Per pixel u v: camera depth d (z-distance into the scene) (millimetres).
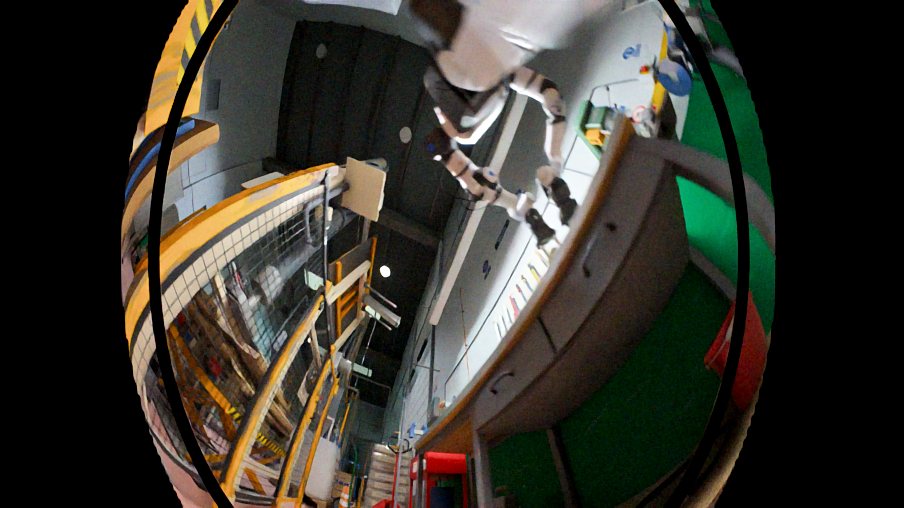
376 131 6347
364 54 4950
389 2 624
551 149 601
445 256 6086
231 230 280
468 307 2794
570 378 472
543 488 659
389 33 4640
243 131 3742
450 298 3991
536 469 772
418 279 9473
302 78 4871
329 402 1540
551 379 454
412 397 4746
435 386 3215
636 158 271
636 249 268
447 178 7318
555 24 72
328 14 3471
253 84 3284
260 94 3881
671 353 334
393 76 5475
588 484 449
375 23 4083
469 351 2296
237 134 3473
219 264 345
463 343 2569
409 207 7803
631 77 627
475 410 701
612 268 315
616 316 354
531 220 746
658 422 286
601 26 844
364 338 11601
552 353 430
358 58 4986
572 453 619
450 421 930
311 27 3910
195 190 1998
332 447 1926
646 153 246
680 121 321
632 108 658
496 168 1728
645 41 416
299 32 3845
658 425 280
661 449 217
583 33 1137
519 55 171
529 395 488
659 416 292
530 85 542
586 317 359
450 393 2452
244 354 629
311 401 1042
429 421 2665
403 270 9209
